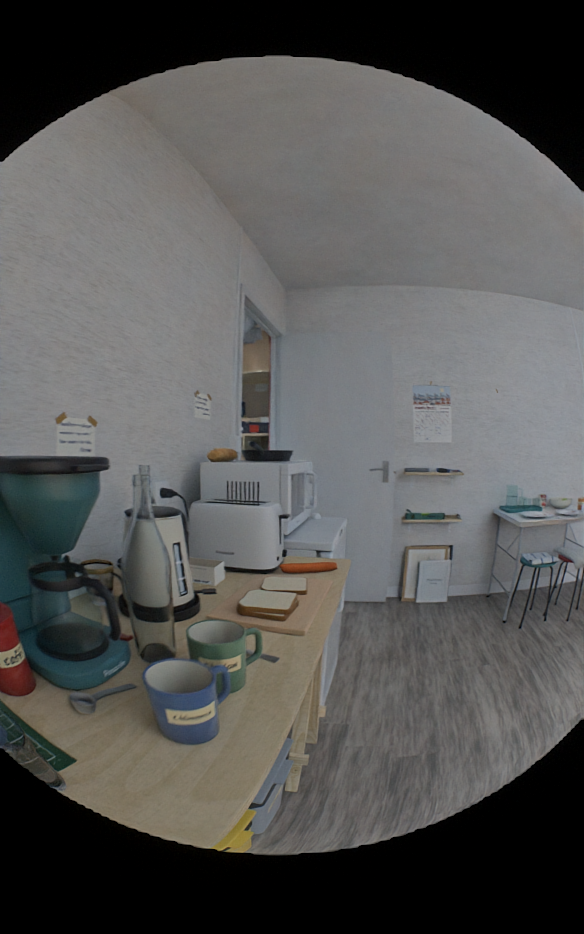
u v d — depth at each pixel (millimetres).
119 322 1000
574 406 2249
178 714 295
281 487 1276
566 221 1035
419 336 2632
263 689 445
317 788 765
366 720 1194
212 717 318
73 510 413
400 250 2079
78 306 815
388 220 1729
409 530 2666
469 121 603
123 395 1053
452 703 1188
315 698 1007
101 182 746
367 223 1797
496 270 2048
